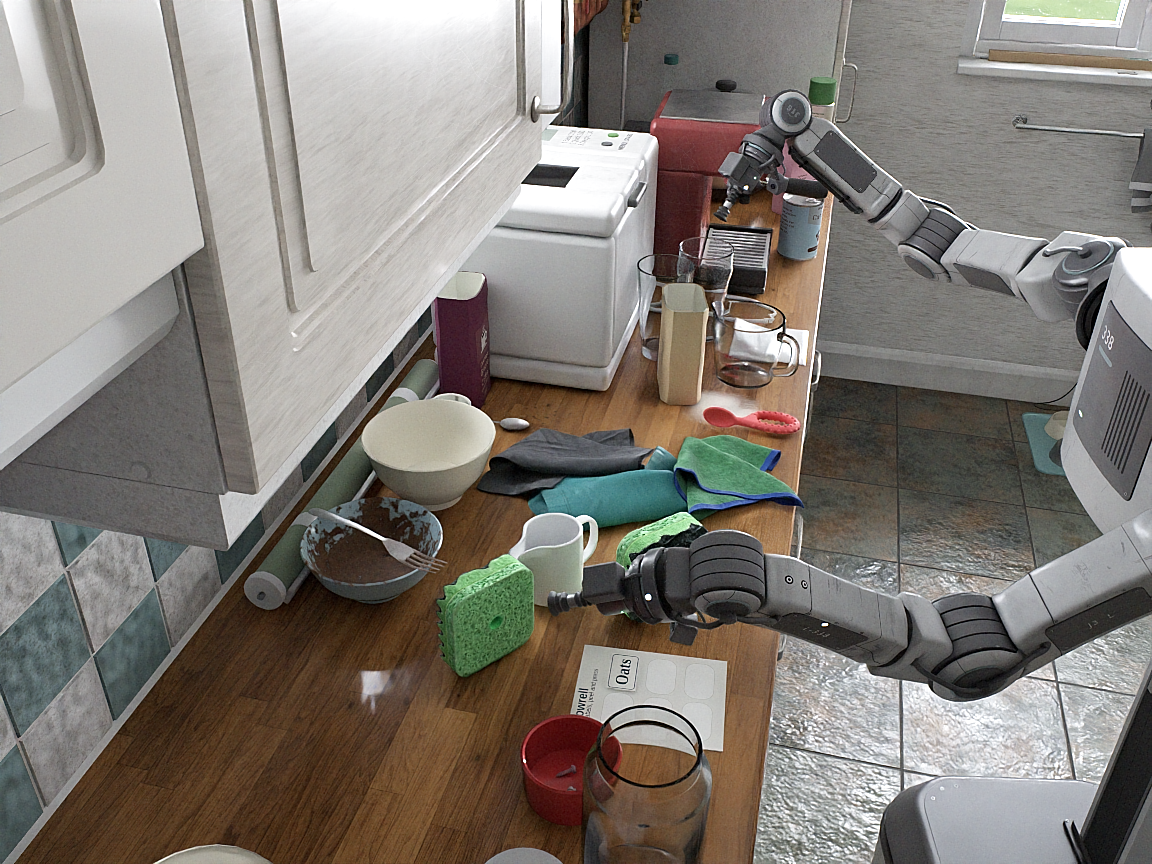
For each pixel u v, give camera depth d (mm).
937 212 1633
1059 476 3007
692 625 978
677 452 1451
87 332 471
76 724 978
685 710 1061
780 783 2105
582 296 1490
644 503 1316
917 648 1051
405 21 701
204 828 942
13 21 376
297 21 564
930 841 1690
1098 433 1231
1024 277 1425
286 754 1011
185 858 630
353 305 683
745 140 1616
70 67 407
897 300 3297
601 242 1444
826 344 3420
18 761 907
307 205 603
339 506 1236
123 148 440
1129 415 1164
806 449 3108
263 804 963
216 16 491
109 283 443
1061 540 2763
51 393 454
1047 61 2887
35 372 442
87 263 428
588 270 1467
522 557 1136
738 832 944
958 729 2226
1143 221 3005
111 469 609
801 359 1665
